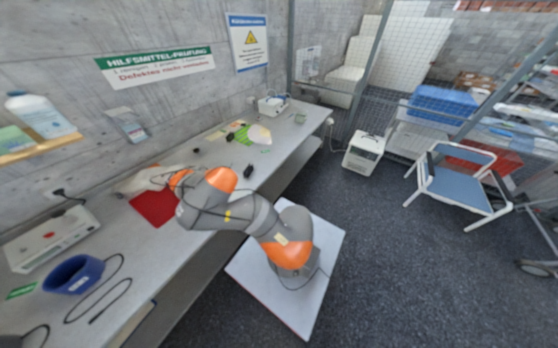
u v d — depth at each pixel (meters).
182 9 1.051
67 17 0.720
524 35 4.578
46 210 0.889
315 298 0.760
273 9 1.685
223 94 1.569
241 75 1.665
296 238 0.648
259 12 1.555
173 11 1.017
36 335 0.578
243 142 1.496
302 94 2.980
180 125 1.332
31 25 0.659
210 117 1.545
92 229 0.834
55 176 0.869
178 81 1.194
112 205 0.968
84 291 0.669
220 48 1.367
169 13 1.005
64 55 0.750
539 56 1.197
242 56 1.572
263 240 0.617
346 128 2.349
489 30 4.829
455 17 5.012
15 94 0.586
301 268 0.799
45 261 0.745
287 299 0.753
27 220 0.846
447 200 1.487
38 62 0.703
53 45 0.717
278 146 1.474
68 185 0.885
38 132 0.650
